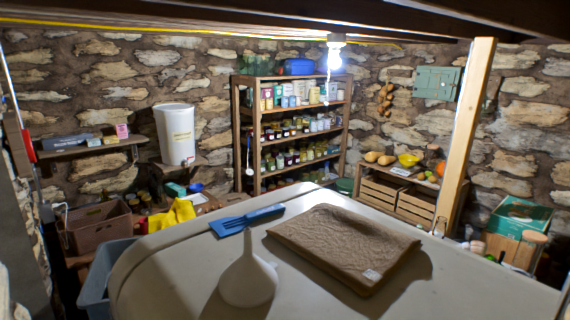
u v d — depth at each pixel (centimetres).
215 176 309.0
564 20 155.3
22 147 131.4
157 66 243.3
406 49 291.5
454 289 54.9
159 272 58.0
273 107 287.5
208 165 297.0
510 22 102.0
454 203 191.1
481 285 56.0
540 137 227.3
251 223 74.4
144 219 208.6
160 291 54.3
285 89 306.1
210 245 65.6
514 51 229.3
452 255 64.5
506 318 48.9
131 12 99.9
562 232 229.4
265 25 134.6
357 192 320.0
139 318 52.8
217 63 275.7
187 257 61.7
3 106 157.5
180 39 247.2
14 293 143.2
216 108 286.6
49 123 205.8
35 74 194.9
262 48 300.9
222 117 293.3
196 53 260.0
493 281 57.2
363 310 49.9
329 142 389.9
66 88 208.8
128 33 222.2
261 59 304.3
